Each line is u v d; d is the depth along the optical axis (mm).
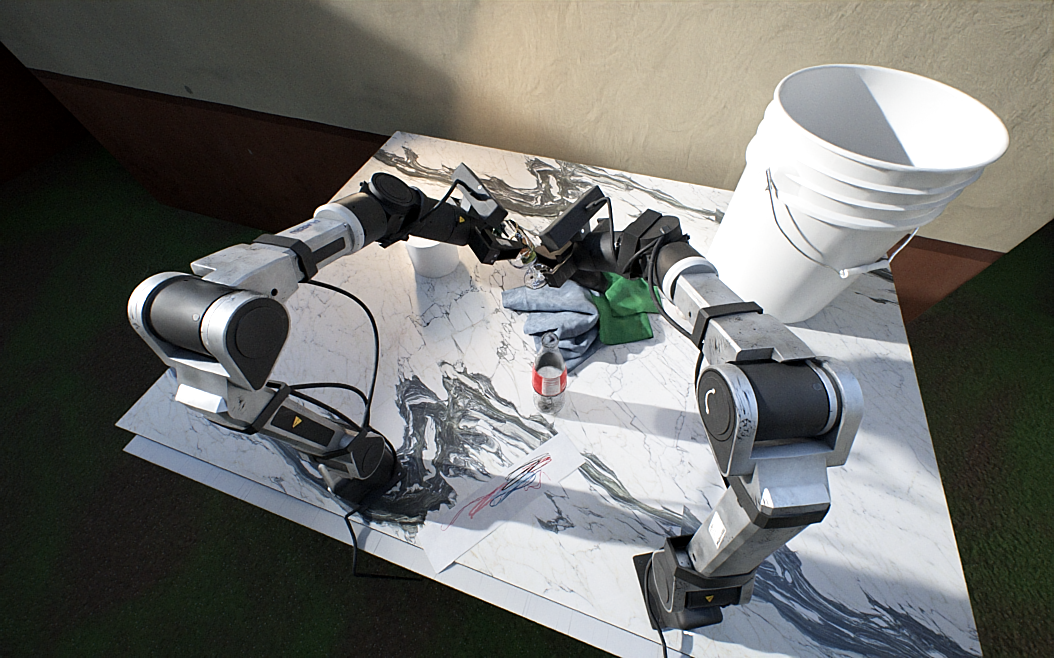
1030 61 752
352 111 1365
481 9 986
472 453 664
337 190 1731
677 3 853
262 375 326
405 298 856
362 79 1252
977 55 769
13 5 1485
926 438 668
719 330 315
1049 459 1460
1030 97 791
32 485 1457
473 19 1010
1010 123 832
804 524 286
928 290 1197
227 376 313
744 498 297
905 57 804
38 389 1680
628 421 692
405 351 780
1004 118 829
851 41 812
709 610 468
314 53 1234
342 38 1165
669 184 1067
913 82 629
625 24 913
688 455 657
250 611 1233
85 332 1845
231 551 1327
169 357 323
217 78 1445
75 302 1948
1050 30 714
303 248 364
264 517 1385
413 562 578
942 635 521
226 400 321
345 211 417
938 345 1742
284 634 1199
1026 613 1203
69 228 2258
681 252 420
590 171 1104
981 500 1384
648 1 867
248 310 299
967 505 1376
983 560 1283
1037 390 1615
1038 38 726
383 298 856
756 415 266
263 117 1526
